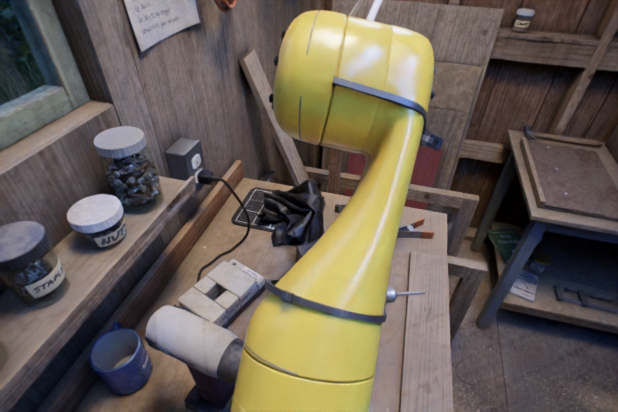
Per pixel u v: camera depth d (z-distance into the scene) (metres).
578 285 1.721
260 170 1.398
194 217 0.945
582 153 1.579
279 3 1.272
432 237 0.992
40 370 0.434
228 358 0.472
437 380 0.684
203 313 0.733
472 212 1.596
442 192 1.588
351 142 0.257
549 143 1.670
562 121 1.683
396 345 0.756
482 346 1.716
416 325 0.771
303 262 0.246
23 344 0.443
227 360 0.471
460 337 1.749
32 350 0.423
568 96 1.645
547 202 1.310
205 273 0.889
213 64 0.924
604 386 1.586
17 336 0.451
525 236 1.407
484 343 1.728
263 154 1.397
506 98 1.768
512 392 1.558
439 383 0.680
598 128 1.745
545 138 1.689
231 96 1.052
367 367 0.228
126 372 0.628
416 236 0.995
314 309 0.219
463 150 1.895
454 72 1.627
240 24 1.024
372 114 0.237
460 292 1.355
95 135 0.606
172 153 0.788
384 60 0.229
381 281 0.232
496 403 1.522
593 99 1.674
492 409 1.504
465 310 1.409
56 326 0.447
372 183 0.240
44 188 0.534
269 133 1.419
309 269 0.235
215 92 0.960
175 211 0.651
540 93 1.716
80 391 0.651
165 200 0.657
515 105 1.778
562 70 1.634
